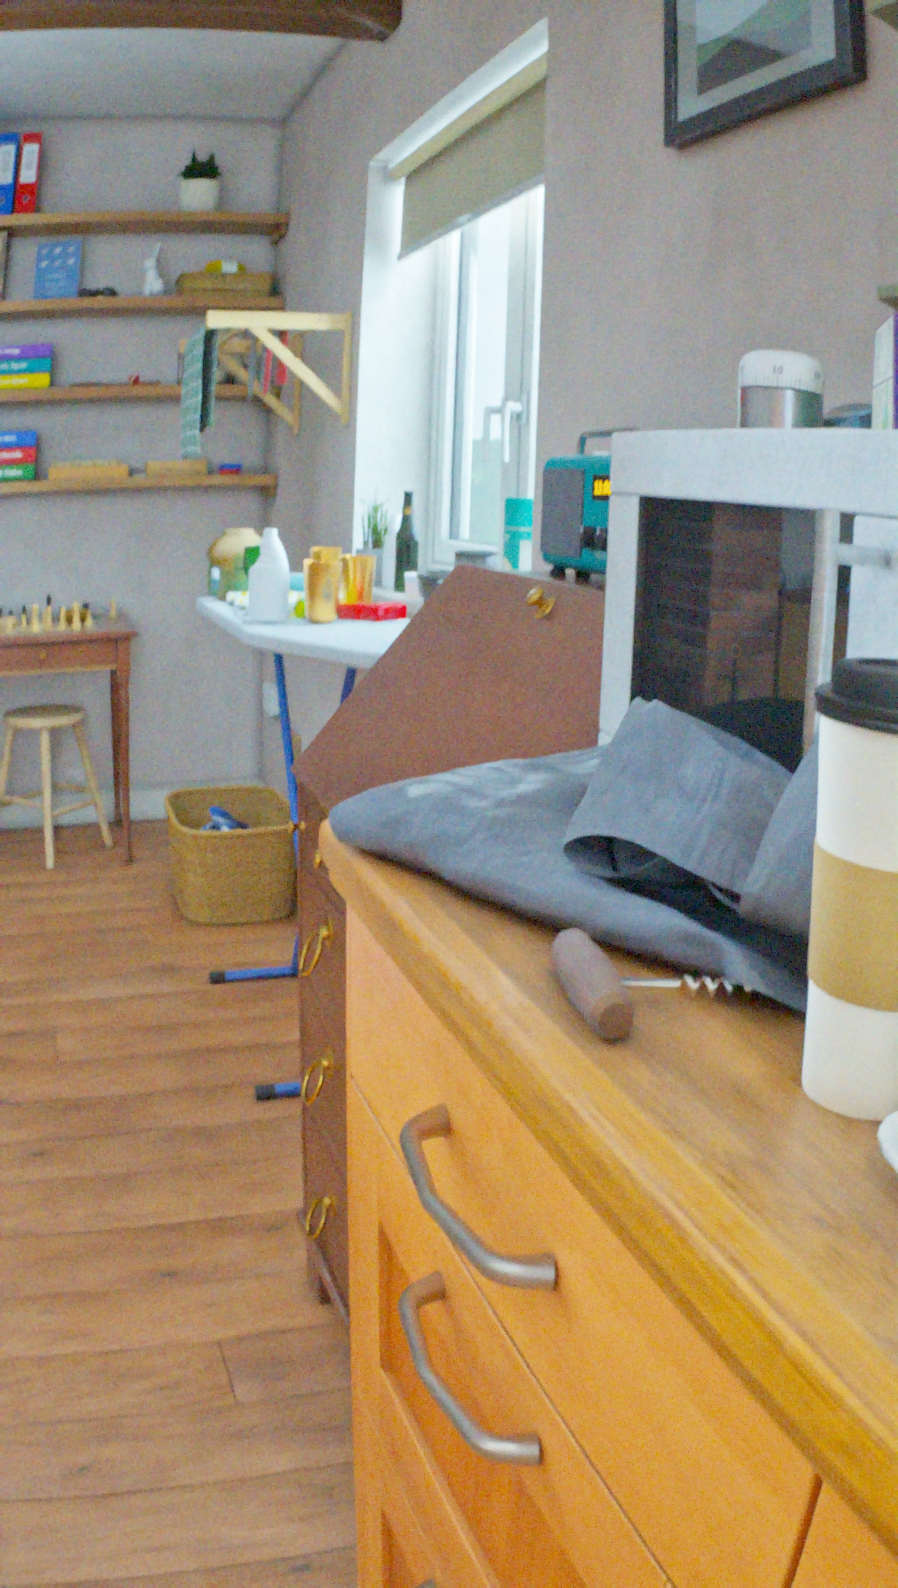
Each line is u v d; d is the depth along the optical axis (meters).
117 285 3.907
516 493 2.637
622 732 0.706
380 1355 0.921
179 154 3.840
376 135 2.828
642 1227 0.438
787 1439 0.379
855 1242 0.393
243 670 4.449
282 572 2.373
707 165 1.424
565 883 0.662
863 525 0.591
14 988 2.915
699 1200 0.421
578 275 1.817
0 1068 2.501
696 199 1.462
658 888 0.730
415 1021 0.761
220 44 3.075
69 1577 1.222
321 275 3.416
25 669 3.663
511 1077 0.556
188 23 2.515
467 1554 0.735
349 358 3.118
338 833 0.811
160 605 4.278
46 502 4.032
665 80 1.444
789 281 1.297
